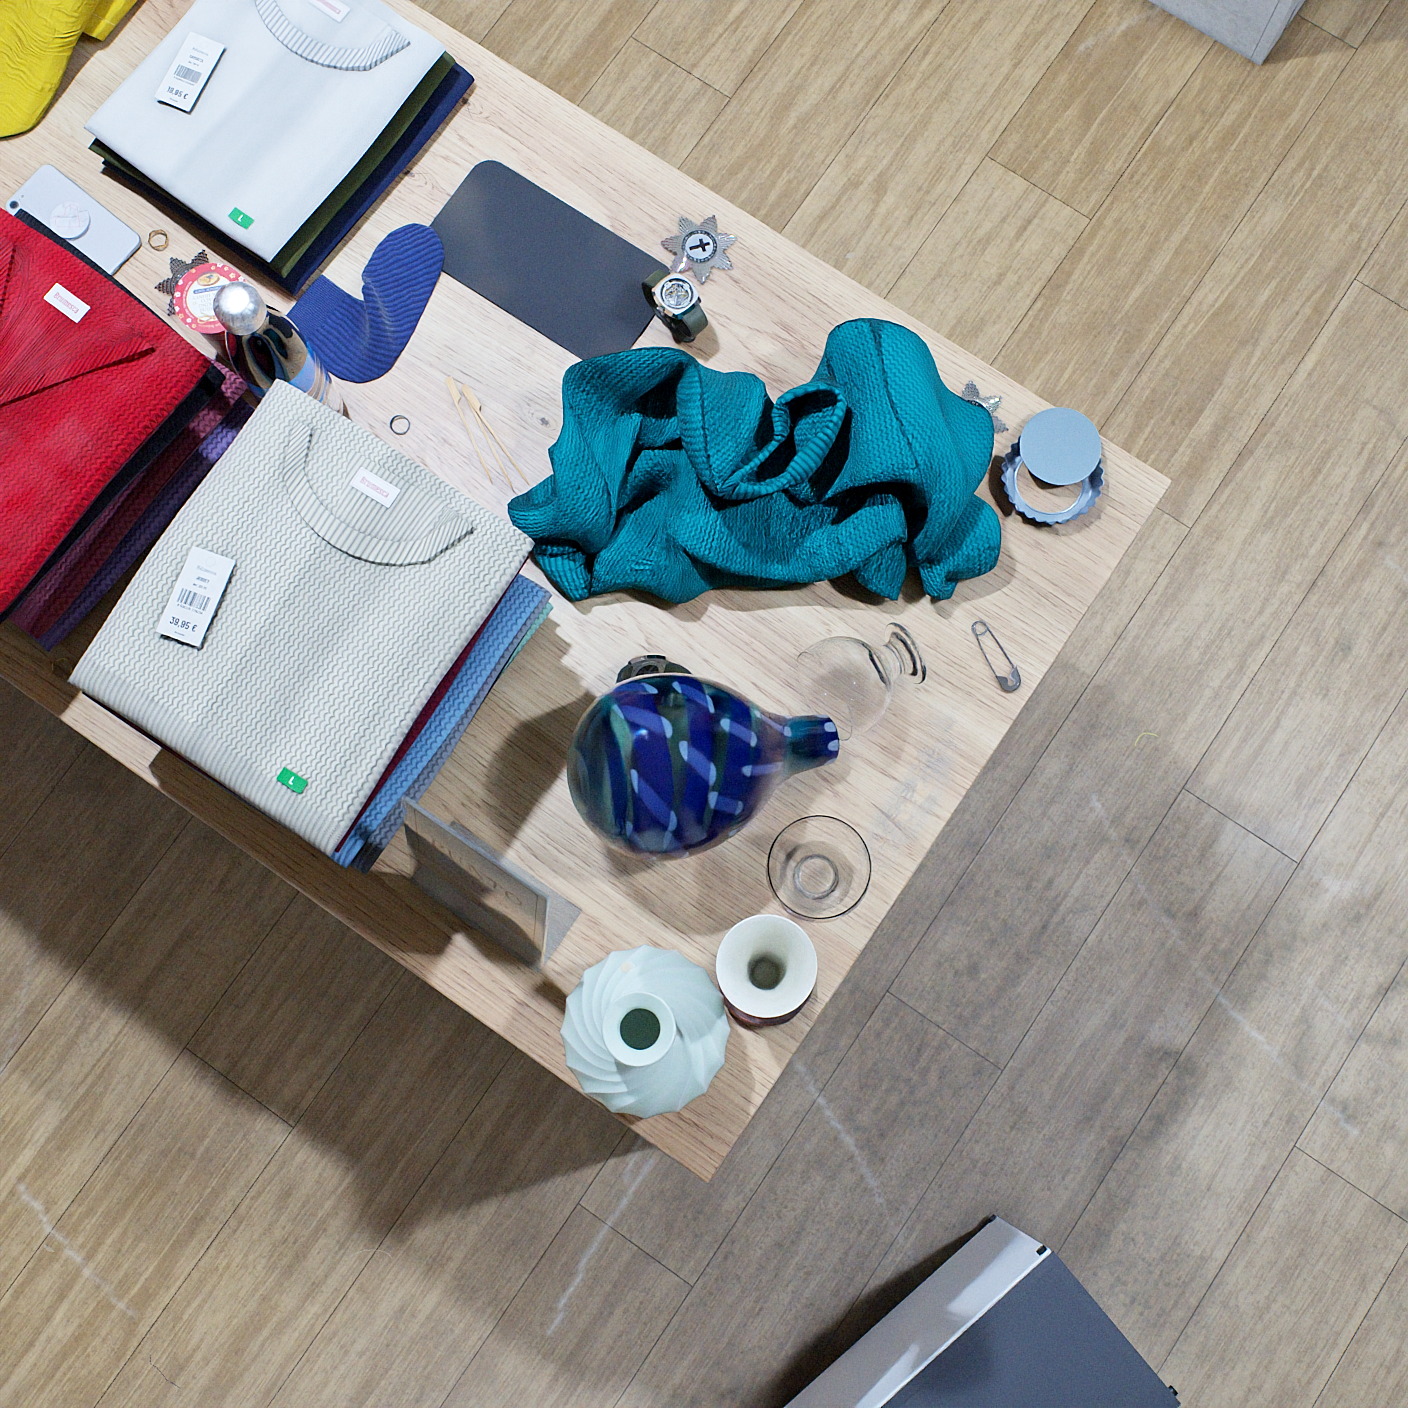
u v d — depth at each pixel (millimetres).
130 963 2466
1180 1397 2328
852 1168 2395
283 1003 2452
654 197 1786
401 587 1470
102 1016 2451
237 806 1661
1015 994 2441
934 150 2710
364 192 1772
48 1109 2426
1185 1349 2341
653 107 2731
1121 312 2650
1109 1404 1905
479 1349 2353
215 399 1663
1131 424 2613
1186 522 2580
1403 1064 2414
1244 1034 2425
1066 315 2650
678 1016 1494
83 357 1576
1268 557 2567
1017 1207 2382
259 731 1444
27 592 1594
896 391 1596
